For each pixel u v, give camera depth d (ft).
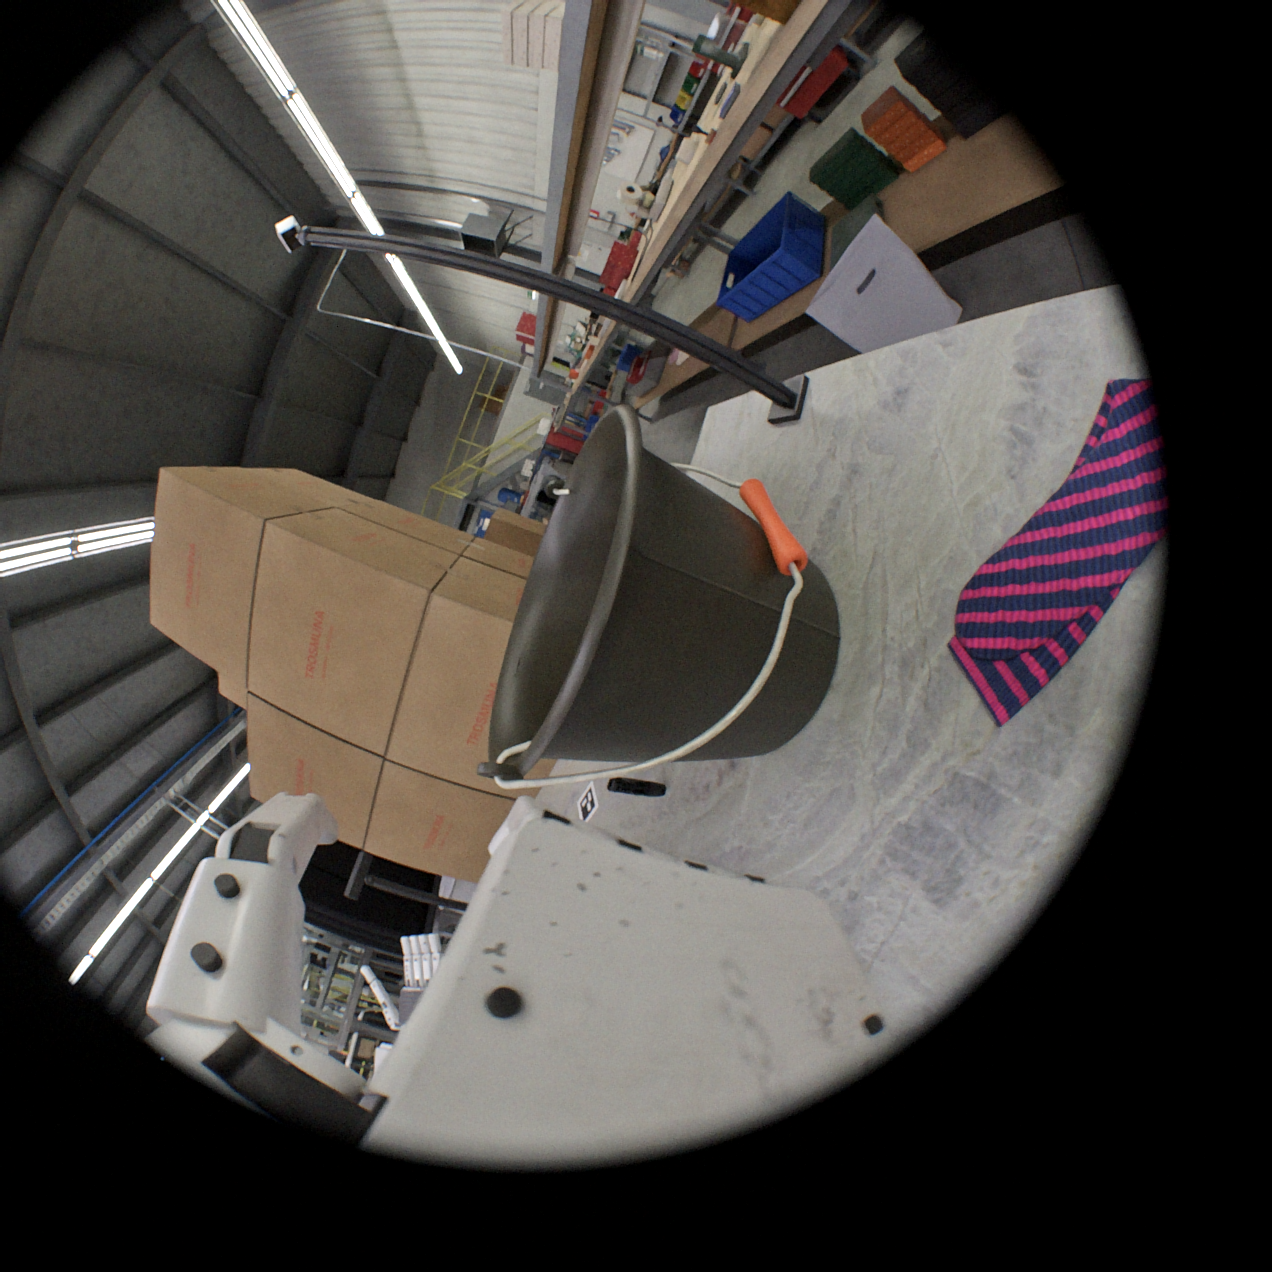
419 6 3.508
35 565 3.375
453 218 16.560
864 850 0.388
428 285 26.896
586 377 10.272
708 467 1.885
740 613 0.641
